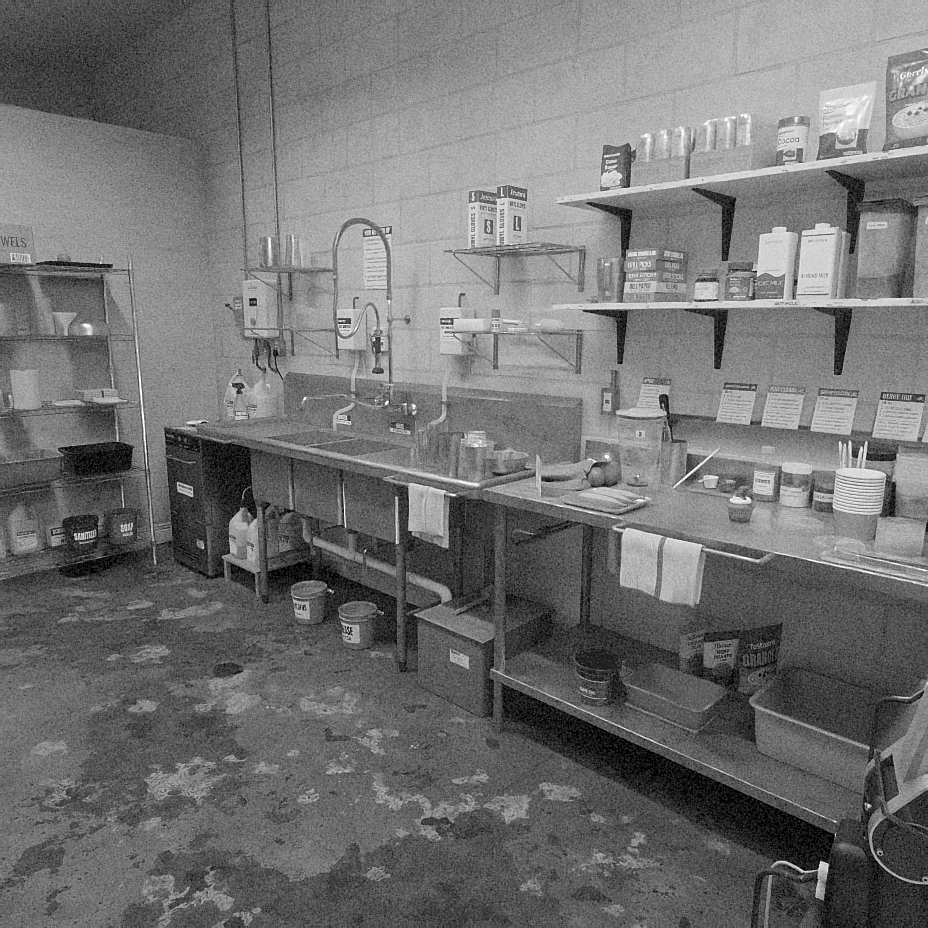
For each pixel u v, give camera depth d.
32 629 3.447
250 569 3.852
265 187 4.222
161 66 4.885
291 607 3.722
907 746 0.605
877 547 1.816
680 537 1.949
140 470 4.194
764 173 1.996
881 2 2.005
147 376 4.598
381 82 3.426
